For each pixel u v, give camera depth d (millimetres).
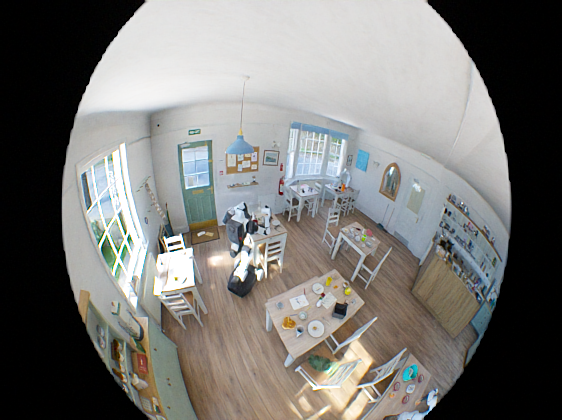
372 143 4694
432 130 827
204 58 559
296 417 750
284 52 606
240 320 1966
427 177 2964
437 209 2692
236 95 1988
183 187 2961
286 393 1088
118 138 796
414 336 1437
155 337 778
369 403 714
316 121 4117
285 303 1618
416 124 1018
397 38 187
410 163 3452
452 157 943
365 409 643
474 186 1039
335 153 5484
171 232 2934
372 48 339
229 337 1679
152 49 201
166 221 2891
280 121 3591
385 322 1924
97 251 378
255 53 620
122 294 657
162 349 791
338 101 1640
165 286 1359
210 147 2979
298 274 2940
